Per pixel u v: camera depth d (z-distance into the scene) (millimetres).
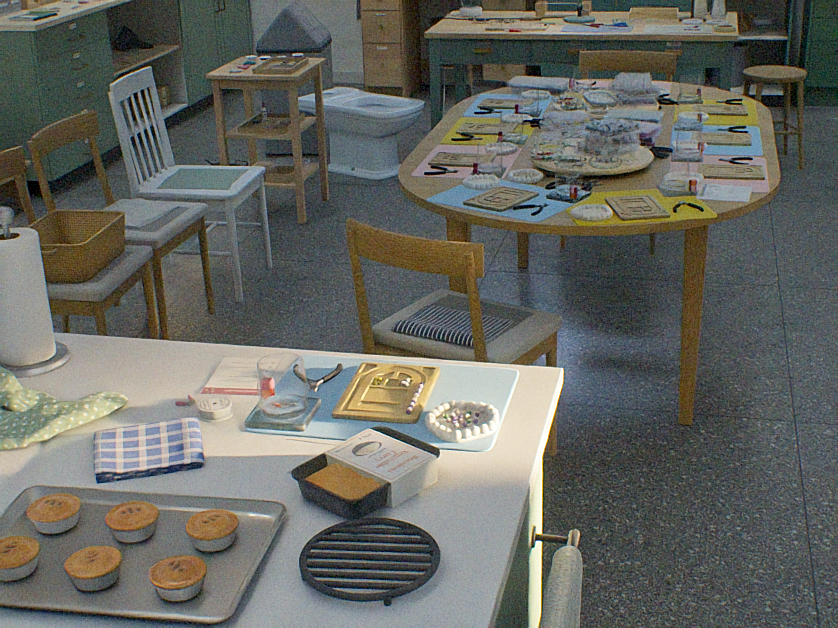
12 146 6295
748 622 2860
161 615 1425
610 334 4468
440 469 1760
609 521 3287
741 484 3446
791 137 7064
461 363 2101
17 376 2097
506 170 3825
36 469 1796
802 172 6378
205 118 7978
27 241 2052
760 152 3935
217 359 2147
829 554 3111
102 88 6752
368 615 1442
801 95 6314
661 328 4506
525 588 1741
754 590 2977
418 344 3336
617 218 3338
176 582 1466
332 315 4721
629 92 4432
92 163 6838
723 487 3434
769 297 4760
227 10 8429
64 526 1621
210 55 8189
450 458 1790
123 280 3939
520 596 1691
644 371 4163
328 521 1638
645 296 4809
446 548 1569
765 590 2976
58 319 4767
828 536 3188
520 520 1641
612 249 5339
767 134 4155
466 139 4187
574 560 1704
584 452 3647
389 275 5117
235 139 7419
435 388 2009
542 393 1982
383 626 1421
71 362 2154
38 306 2098
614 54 5430
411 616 1437
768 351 4286
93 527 1639
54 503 1634
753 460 3572
